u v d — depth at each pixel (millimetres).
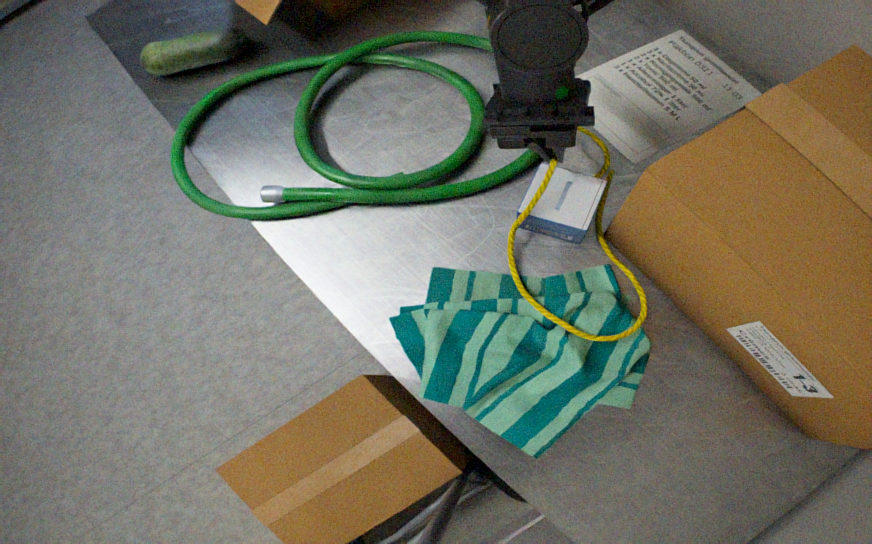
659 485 523
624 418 542
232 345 1409
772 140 401
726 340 526
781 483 521
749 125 404
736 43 654
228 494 1300
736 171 393
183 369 1390
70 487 1291
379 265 585
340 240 592
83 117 1611
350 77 649
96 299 1441
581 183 548
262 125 632
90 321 1423
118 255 1478
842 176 392
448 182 610
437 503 981
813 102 411
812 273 372
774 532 552
